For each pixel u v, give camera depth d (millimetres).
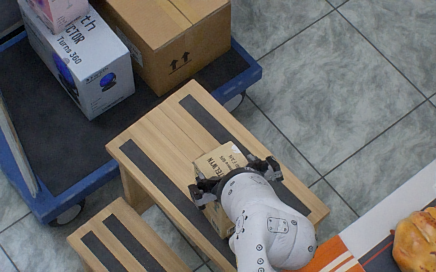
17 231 2121
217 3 1986
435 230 1392
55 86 2104
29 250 2099
